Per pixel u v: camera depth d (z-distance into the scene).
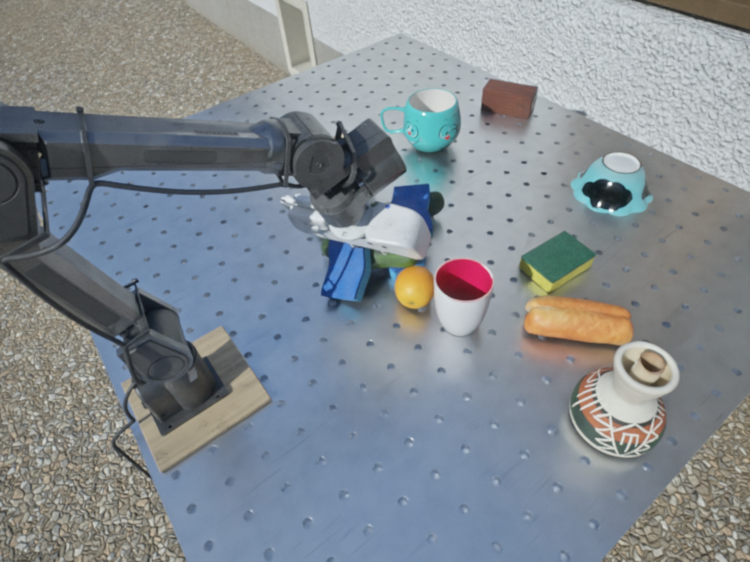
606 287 0.790
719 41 1.074
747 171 1.159
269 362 0.722
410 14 1.855
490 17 1.554
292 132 0.480
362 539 0.555
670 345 0.698
